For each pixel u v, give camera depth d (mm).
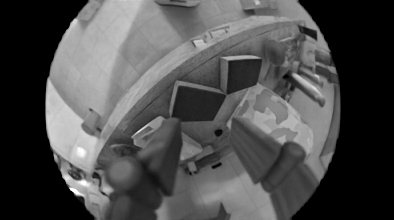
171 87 146
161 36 620
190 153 300
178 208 188
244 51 142
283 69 233
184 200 251
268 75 220
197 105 149
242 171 380
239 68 128
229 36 116
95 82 554
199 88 137
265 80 219
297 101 354
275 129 132
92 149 551
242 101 233
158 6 392
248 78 151
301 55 201
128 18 359
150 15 434
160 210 140
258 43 135
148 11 396
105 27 283
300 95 346
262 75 208
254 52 149
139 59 680
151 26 517
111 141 167
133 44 561
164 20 519
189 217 272
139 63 705
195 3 376
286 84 326
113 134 157
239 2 446
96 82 562
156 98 150
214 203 311
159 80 132
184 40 717
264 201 167
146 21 463
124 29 418
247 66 130
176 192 264
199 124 241
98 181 282
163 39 646
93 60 411
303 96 320
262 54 158
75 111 475
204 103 152
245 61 122
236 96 221
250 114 201
